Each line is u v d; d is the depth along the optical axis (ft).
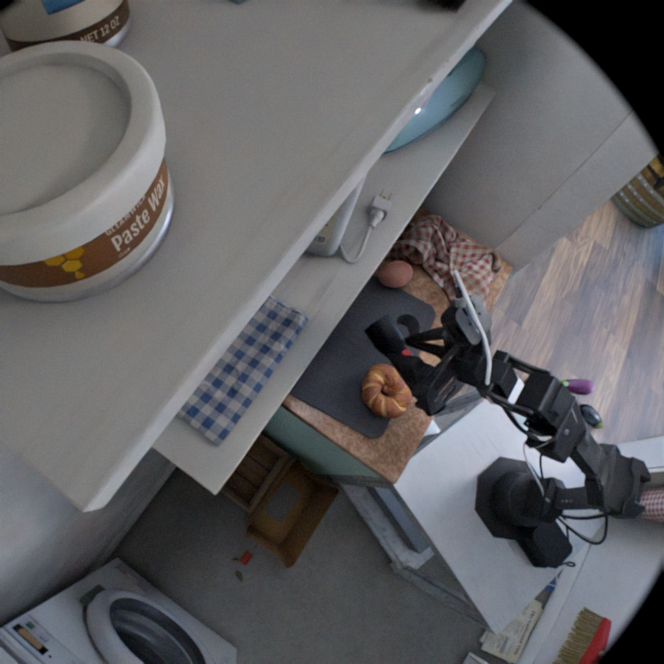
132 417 0.404
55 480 0.381
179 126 0.515
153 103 0.351
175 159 0.499
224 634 4.724
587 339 6.201
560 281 6.486
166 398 0.412
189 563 4.945
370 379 2.582
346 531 5.166
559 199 2.333
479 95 2.040
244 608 4.829
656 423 5.854
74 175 0.334
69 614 3.028
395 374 2.583
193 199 0.482
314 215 0.486
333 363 2.696
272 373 1.511
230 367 1.494
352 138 0.526
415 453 3.157
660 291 6.638
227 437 1.433
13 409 0.398
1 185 0.328
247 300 0.449
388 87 0.562
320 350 2.717
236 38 0.577
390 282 2.767
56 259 0.359
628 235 6.951
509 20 1.691
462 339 1.416
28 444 0.389
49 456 0.387
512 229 2.820
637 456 4.134
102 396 0.408
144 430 0.402
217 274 0.455
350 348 2.734
